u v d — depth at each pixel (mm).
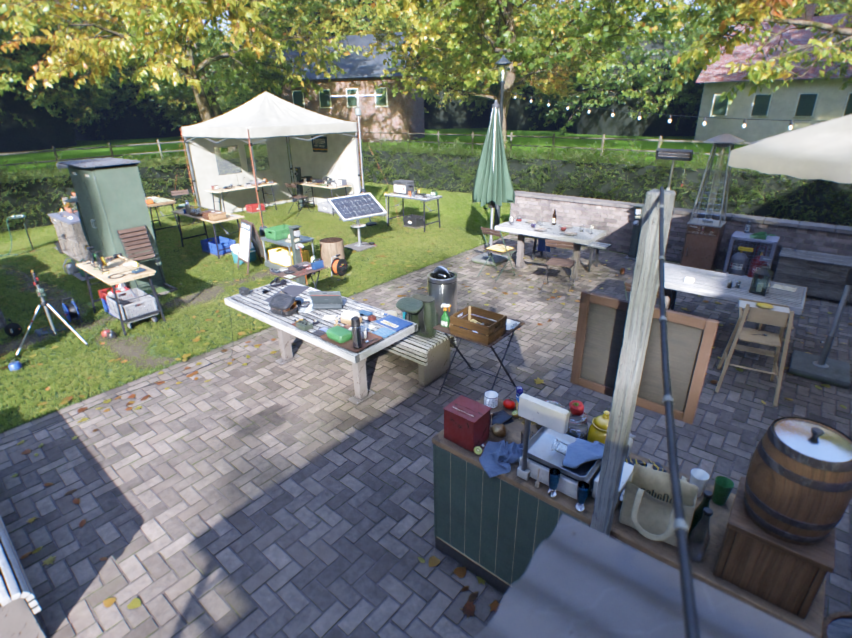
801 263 6574
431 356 4665
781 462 1561
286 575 2798
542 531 2305
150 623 2532
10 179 11434
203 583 2754
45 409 4390
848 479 1478
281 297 4530
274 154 13550
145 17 15598
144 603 2643
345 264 7769
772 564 1658
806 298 6651
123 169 6806
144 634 2476
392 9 43521
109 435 4055
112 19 17944
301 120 11065
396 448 3853
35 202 11765
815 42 13301
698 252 7418
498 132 7538
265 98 11117
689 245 7471
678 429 4004
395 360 5208
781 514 1584
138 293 6470
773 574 1666
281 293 4569
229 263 8659
